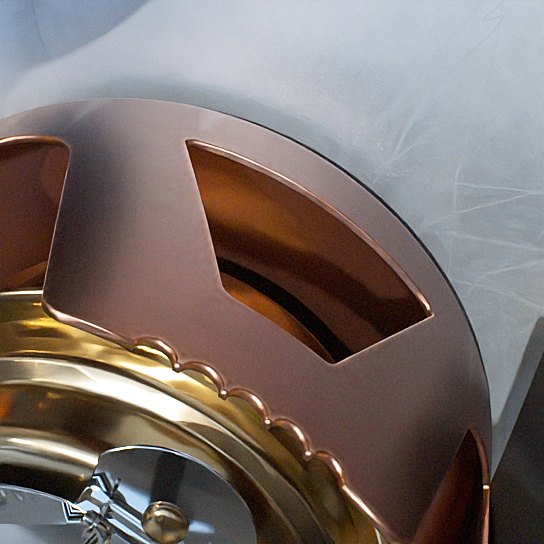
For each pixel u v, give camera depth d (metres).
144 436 0.117
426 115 0.149
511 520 0.135
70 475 0.113
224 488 0.109
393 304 0.158
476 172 0.151
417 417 0.115
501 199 0.151
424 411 0.117
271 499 0.122
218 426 0.120
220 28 0.149
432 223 0.154
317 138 0.153
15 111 0.159
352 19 0.145
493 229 0.153
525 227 0.152
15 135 0.136
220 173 0.155
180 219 0.115
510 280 0.156
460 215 0.153
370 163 0.153
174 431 0.120
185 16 0.149
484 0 0.141
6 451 0.114
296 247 0.158
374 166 0.153
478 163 0.150
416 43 0.145
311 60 0.149
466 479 0.165
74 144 0.129
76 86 0.156
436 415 0.120
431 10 0.143
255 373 0.097
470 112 0.147
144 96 0.154
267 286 0.161
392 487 0.100
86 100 0.148
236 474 0.120
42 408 0.117
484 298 0.157
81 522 0.110
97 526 0.110
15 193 0.162
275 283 0.160
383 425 0.107
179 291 0.102
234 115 0.153
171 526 0.111
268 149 0.140
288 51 0.149
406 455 0.107
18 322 0.129
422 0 0.143
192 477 0.110
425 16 0.144
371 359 0.114
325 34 0.147
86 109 0.144
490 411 0.155
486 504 0.141
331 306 0.160
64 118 0.140
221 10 0.148
